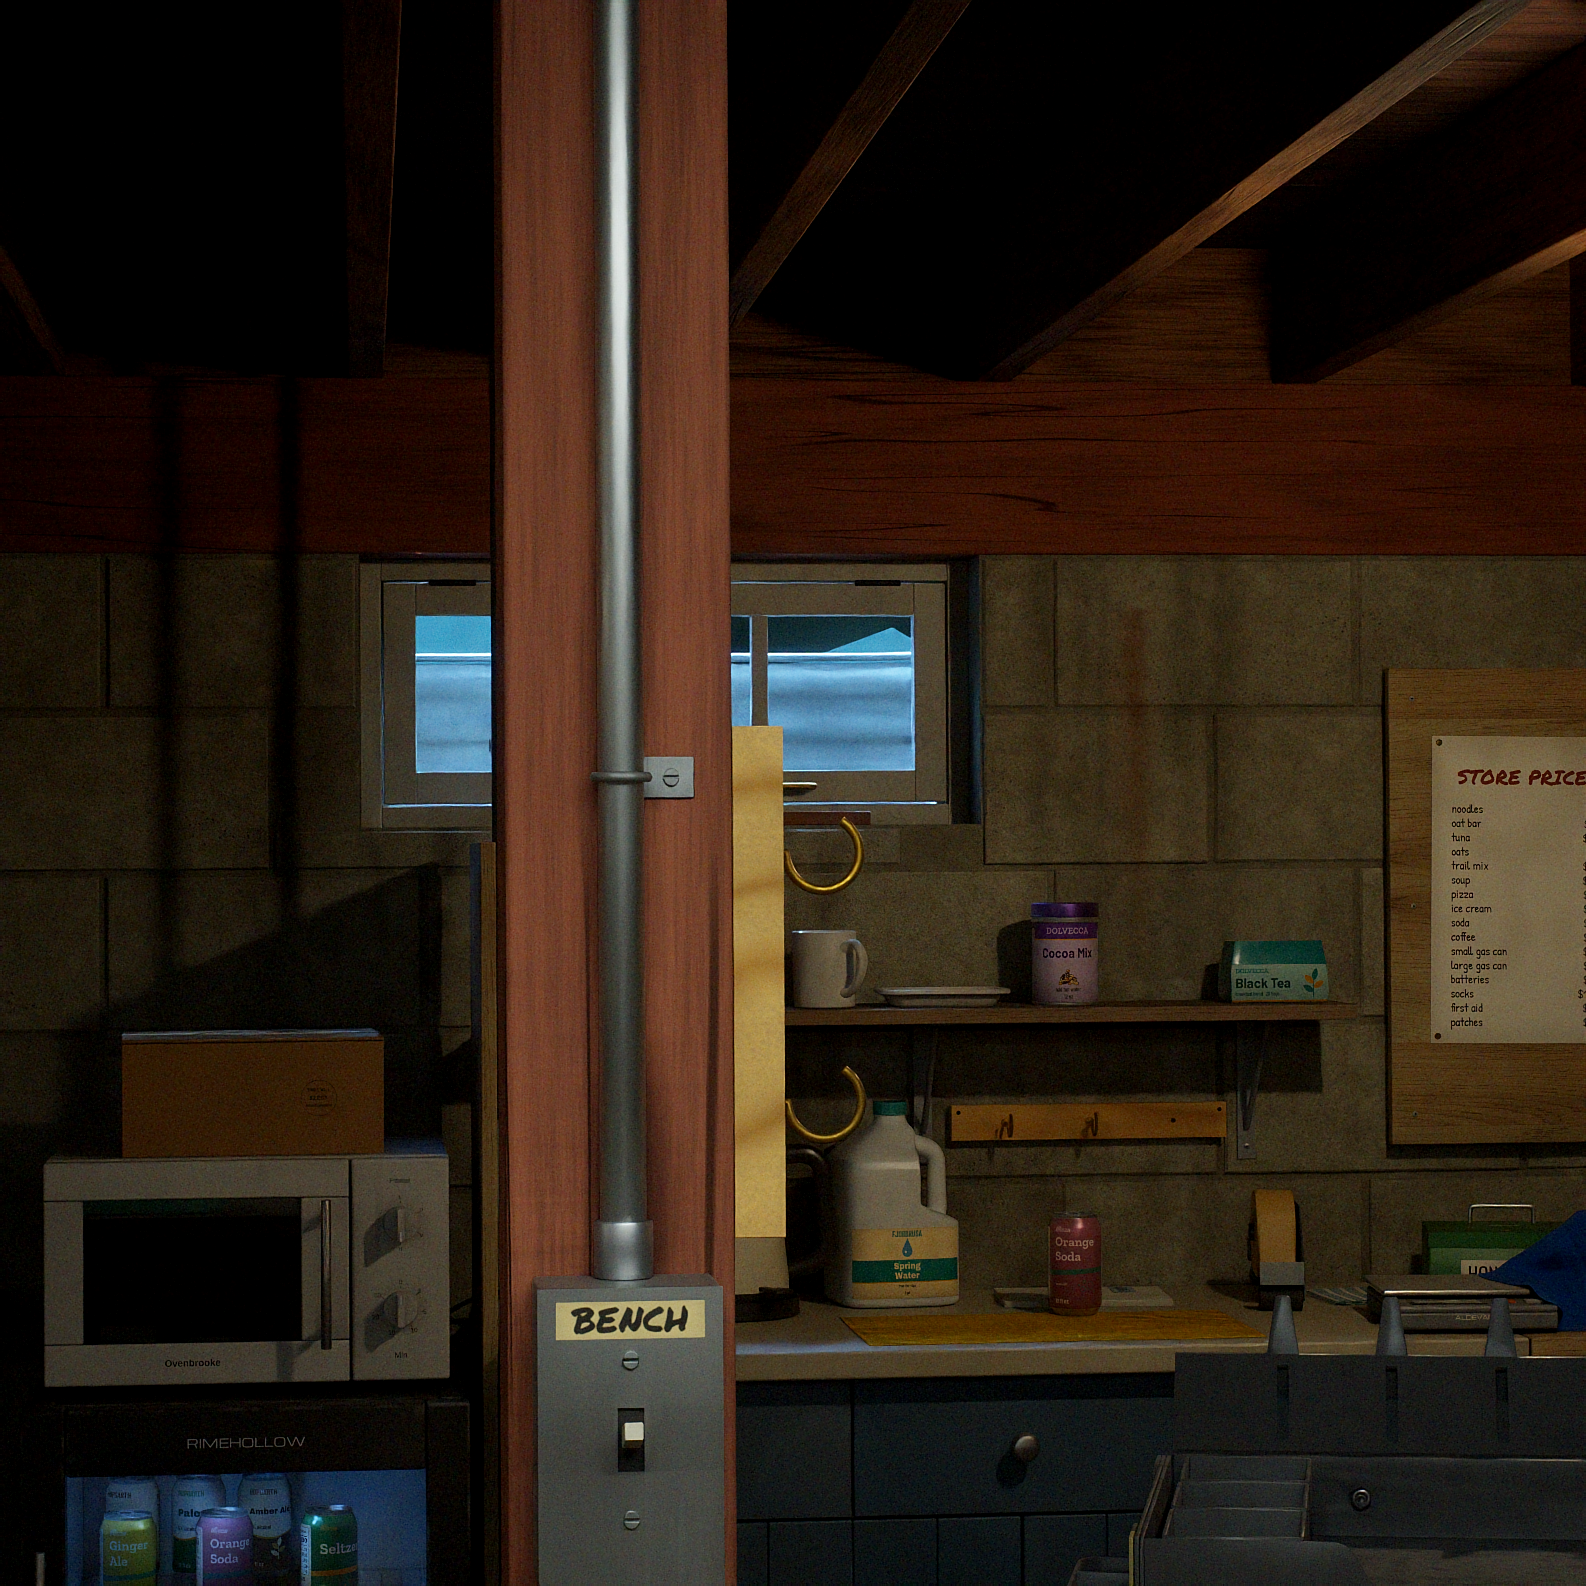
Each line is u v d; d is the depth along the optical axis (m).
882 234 5.125
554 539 1.544
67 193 4.757
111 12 3.738
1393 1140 5.159
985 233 5.075
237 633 5.046
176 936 5.032
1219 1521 2.650
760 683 5.220
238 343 5.109
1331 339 4.937
